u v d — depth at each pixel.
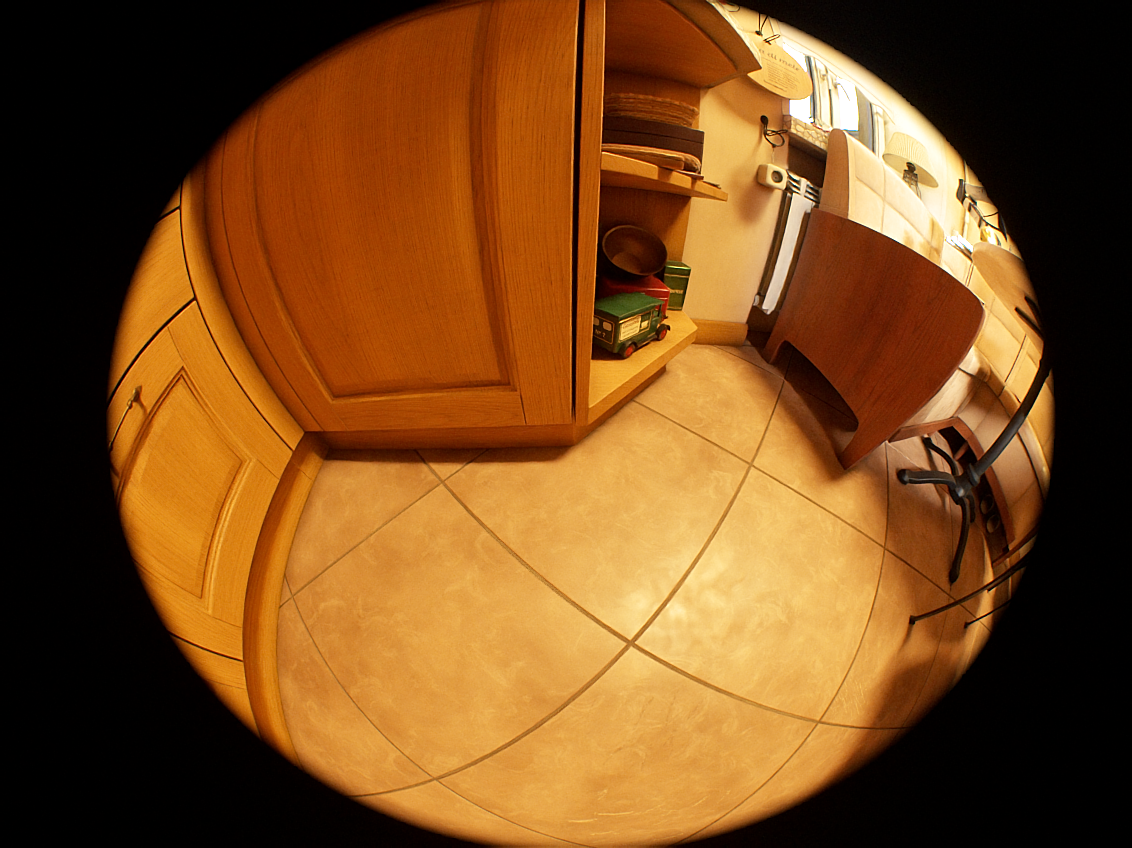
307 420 0.376
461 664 0.260
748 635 0.285
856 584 0.301
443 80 0.080
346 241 0.190
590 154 0.167
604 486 0.488
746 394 0.680
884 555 0.324
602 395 0.428
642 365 0.488
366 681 0.196
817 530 0.400
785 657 0.242
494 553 0.394
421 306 0.268
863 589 0.288
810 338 0.591
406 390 0.364
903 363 0.314
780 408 0.646
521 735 0.183
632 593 0.354
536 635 0.305
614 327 0.442
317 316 0.245
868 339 0.400
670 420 0.609
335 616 0.265
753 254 0.622
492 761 0.136
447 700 0.210
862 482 0.466
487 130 0.140
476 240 0.227
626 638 0.304
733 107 0.283
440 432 0.500
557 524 0.435
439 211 0.194
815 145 0.288
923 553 0.285
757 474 0.502
